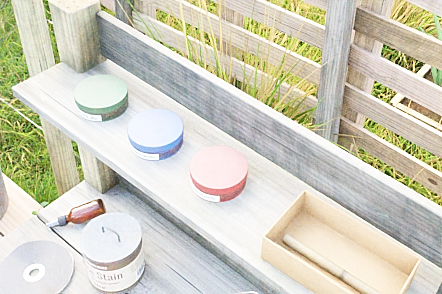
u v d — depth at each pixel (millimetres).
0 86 2707
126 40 1026
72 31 1027
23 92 1029
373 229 876
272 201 897
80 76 1081
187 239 1244
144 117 963
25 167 2365
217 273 1188
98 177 1280
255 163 956
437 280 818
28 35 1434
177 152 956
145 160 935
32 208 1686
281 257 782
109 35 1053
